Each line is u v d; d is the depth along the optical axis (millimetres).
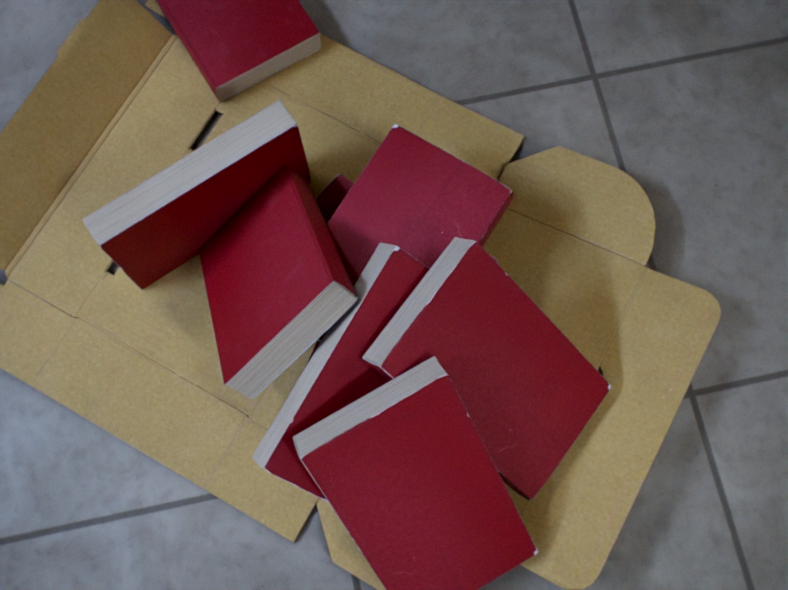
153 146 778
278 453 577
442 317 585
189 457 706
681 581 679
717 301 690
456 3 825
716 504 695
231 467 705
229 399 720
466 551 614
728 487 699
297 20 784
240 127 665
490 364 610
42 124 743
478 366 605
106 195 765
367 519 580
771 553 684
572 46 810
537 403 635
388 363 571
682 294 699
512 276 735
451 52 810
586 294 717
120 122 783
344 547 675
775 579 679
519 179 759
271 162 693
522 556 631
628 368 687
